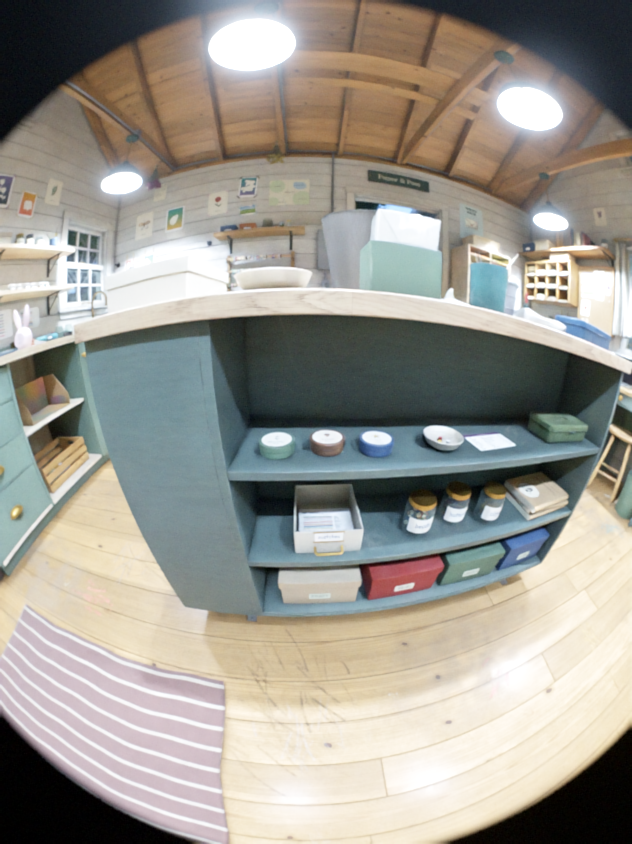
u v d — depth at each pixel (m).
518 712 0.284
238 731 0.343
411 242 0.351
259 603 0.606
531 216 1.733
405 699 0.440
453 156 1.431
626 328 0.979
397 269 0.369
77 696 0.235
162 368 0.351
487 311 0.325
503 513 0.647
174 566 0.534
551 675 0.345
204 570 0.539
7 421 0.599
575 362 0.587
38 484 0.793
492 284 0.341
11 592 0.402
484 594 0.733
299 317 0.553
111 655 0.432
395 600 0.670
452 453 0.501
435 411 0.665
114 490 1.217
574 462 0.608
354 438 0.559
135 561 0.825
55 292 1.064
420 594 0.681
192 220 1.762
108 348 0.326
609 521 0.869
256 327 0.555
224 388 0.424
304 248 1.989
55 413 0.974
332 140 1.475
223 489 0.443
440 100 0.679
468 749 0.237
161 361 0.347
